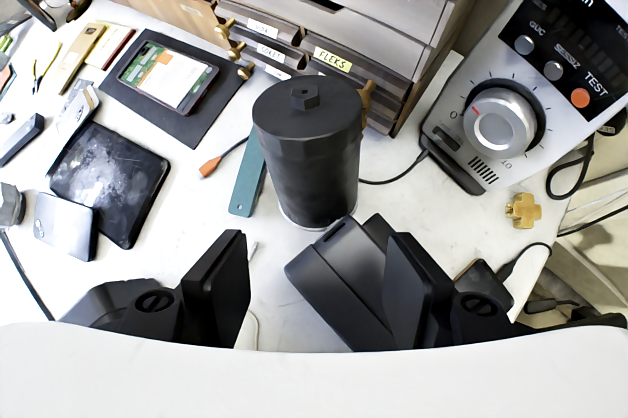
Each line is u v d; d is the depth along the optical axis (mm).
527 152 202
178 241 294
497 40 160
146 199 296
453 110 234
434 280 63
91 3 392
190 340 56
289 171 186
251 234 291
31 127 317
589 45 111
